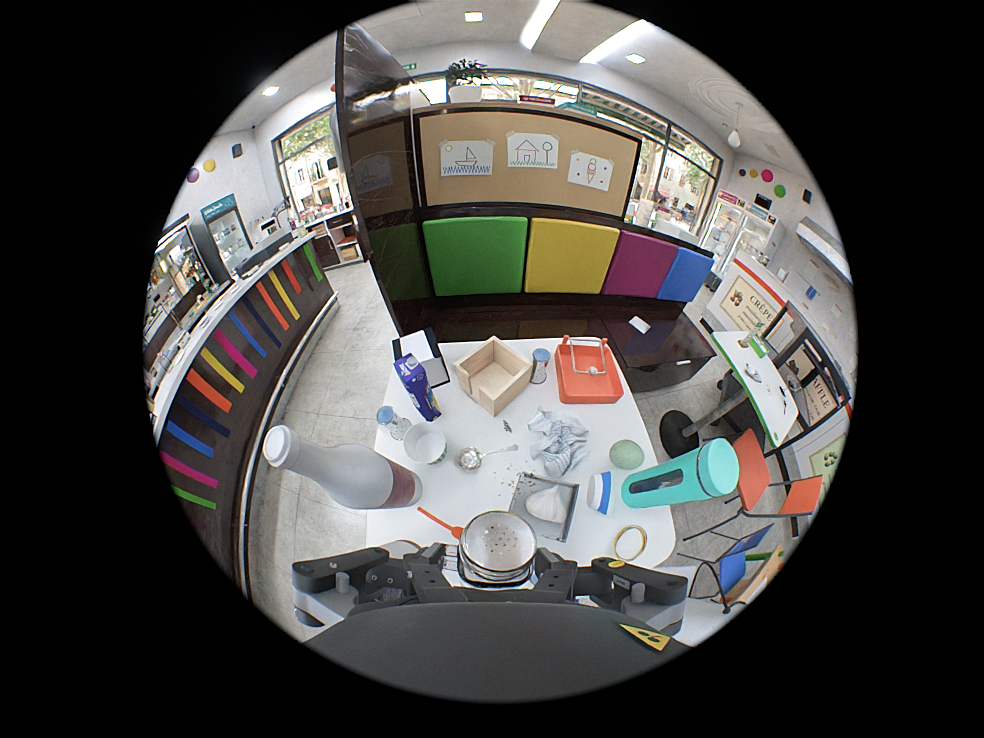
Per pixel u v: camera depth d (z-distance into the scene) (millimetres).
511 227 780
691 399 1183
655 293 1081
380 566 51
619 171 615
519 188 706
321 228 2020
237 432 527
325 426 1009
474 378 453
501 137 532
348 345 1497
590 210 780
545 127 496
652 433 1042
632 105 1283
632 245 840
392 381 446
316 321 1414
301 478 740
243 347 675
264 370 861
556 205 768
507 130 509
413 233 679
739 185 1387
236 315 605
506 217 754
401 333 621
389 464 210
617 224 796
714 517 557
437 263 877
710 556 381
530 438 370
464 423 388
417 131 469
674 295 1093
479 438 369
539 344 535
